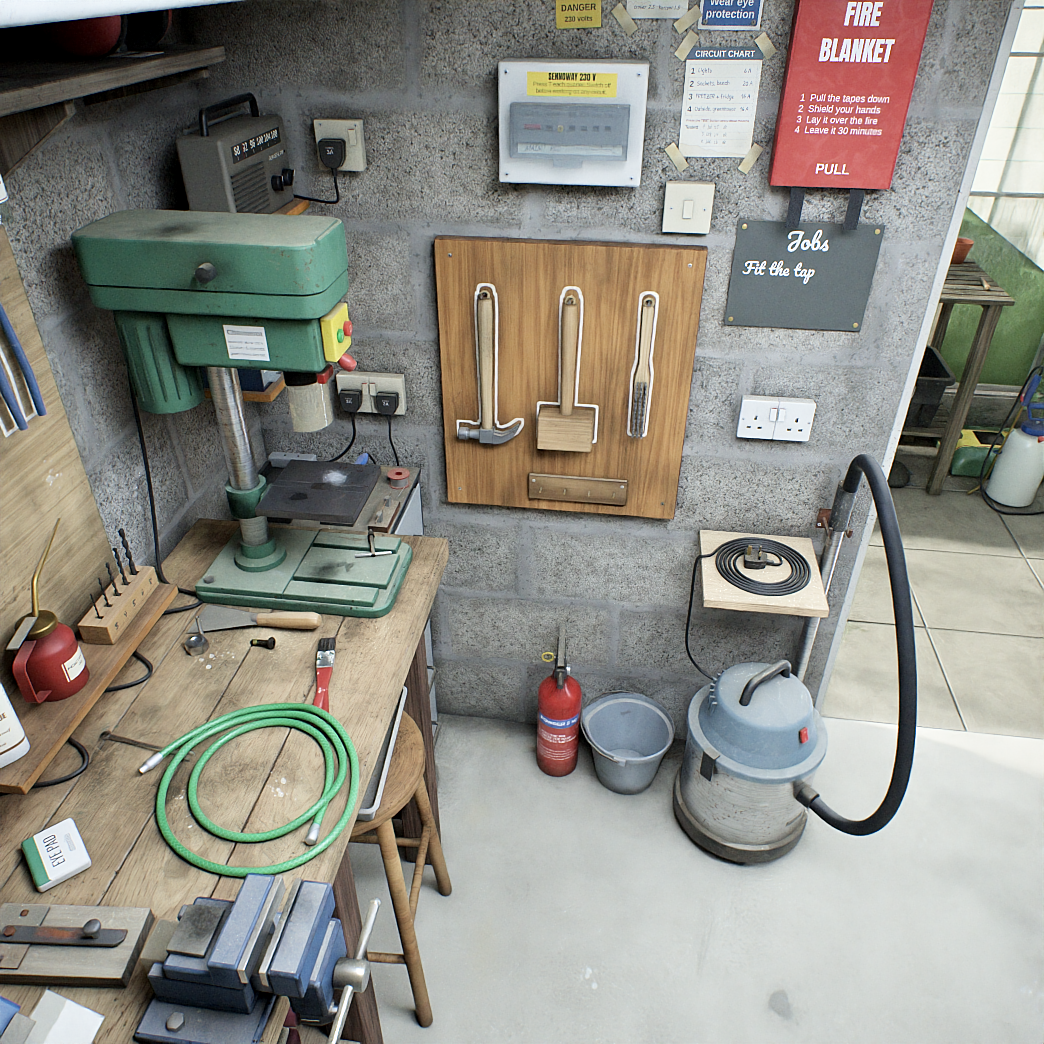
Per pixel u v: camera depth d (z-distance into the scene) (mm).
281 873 1018
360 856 2035
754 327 1671
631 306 1649
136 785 1124
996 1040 1694
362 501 1360
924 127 1439
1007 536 3163
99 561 1289
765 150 1491
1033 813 2141
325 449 1969
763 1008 1744
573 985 1782
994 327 3003
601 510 1921
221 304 1152
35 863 1009
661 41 1421
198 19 1499
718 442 1820
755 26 1388
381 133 1564
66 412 1276
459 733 2356
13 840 1055
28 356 1101
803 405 1715
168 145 1489
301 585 1429
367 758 1164
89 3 556
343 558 1492
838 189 1511
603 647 2192
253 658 1327
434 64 1488
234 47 1517
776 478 1849
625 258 1599
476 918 1905
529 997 1761
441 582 2146
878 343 1653
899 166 1477
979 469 3490
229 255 1109
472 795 2183
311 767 1150
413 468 1916
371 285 1731
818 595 1748
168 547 1596
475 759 2280
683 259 1585
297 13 1473
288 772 1143
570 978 1794
